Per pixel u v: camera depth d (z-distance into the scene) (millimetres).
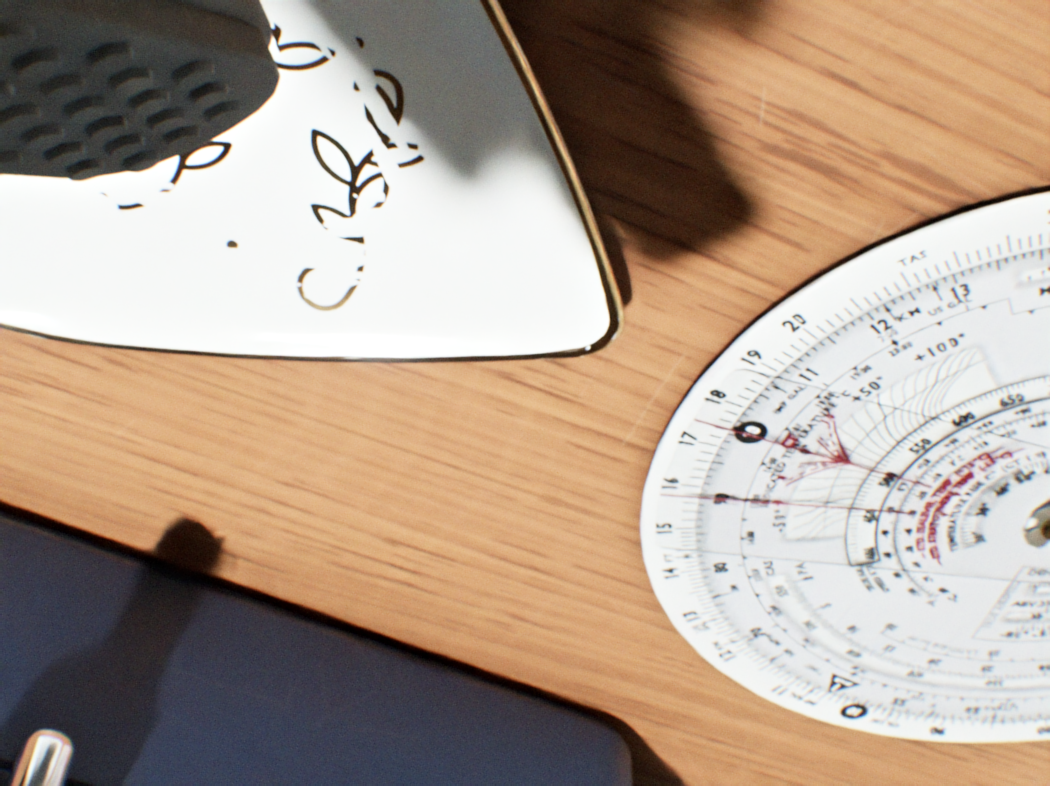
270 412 235
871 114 193
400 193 197
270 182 196
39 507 253
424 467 244
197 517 254
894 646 269
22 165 95
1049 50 185
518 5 183
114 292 208
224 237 203
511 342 210
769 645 270
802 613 264
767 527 246
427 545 258
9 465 246
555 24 184
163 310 209
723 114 193
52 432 240
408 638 278
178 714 238
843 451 232
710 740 300
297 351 211
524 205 195
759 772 308
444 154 191
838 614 263
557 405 232
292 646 261
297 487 248
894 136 195
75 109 87
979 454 232
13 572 241
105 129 92
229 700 245
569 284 203
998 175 199
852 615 263
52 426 239
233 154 193
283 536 257
